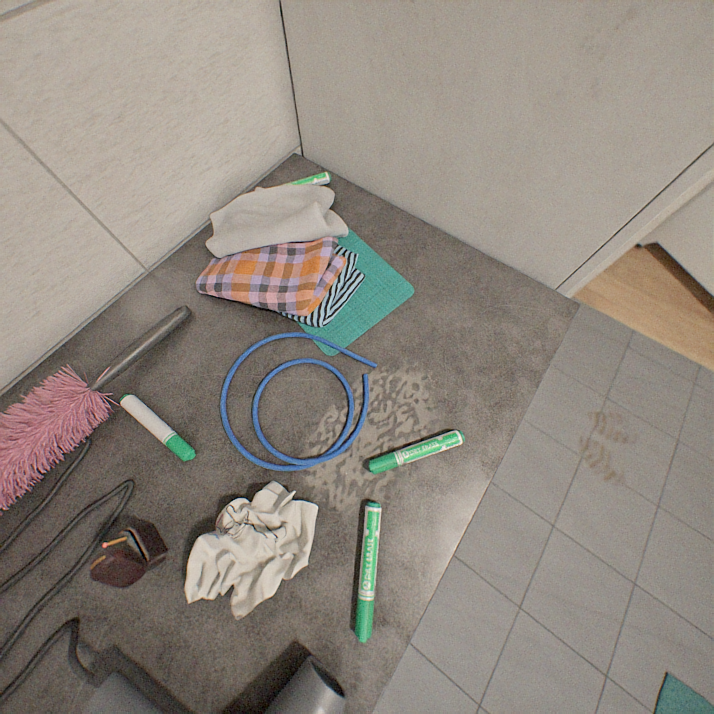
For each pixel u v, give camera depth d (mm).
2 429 362
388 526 388
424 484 407
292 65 531
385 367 470
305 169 636
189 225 552
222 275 493
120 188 430
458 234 591
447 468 415
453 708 979
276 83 538
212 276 499
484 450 425
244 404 446
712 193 1342
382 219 585
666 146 334
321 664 333
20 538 379
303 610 354
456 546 380
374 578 354
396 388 457
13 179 340
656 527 1181
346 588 363
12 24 284
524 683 1003
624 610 1081
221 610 353
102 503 391
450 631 1053
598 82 328
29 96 317
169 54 392
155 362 469
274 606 355
